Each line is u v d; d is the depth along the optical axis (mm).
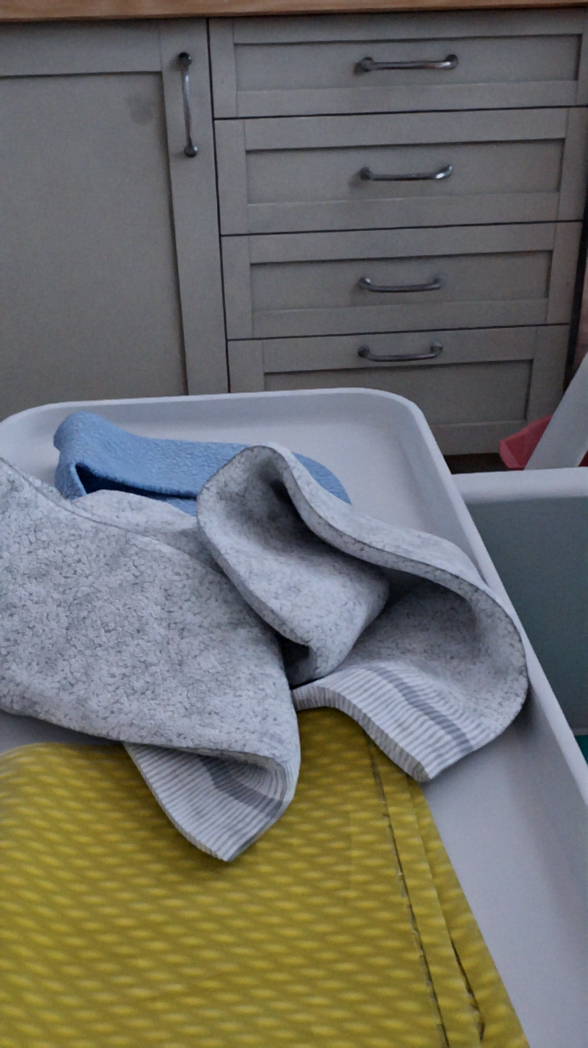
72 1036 255
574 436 640
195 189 1566
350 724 349
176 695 343
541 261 1678
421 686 354
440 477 501
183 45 1464
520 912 296
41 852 304
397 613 415
